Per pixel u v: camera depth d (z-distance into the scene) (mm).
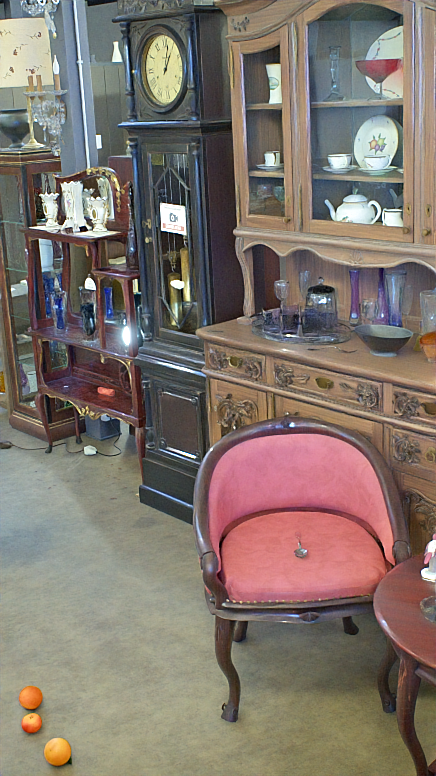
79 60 5341
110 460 5592
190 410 4579
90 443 5880
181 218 4385
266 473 3585
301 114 3702
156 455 4869
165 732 3207
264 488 3590
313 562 3198
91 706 3365
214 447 3492
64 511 4945
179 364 4560
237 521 3632
